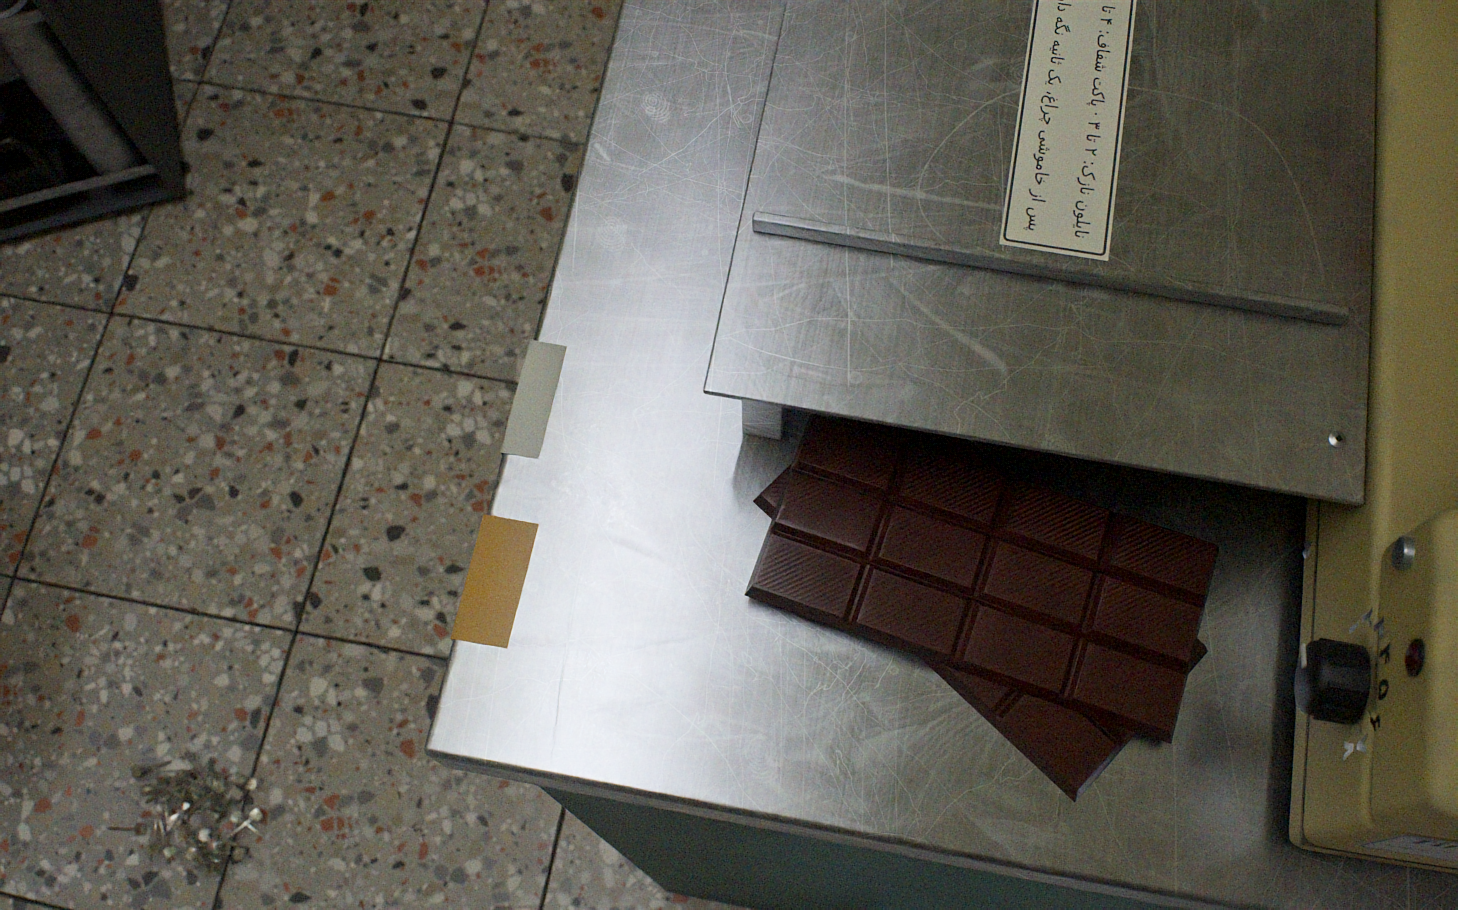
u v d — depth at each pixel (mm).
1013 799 472
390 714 1378
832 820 470
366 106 1624
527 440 518
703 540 504
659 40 579
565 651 490
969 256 462
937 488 494
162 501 1456
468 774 1357
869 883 694
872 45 499
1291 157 482
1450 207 467
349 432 1482
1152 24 502
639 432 519
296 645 1402
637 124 565
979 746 478
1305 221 473
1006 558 484
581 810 603
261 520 1448
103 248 1560
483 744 479
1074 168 481
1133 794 472
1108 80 493
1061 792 473
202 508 1453
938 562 484
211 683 1389
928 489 493
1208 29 501
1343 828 413
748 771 476
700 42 579
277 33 1659
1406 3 496
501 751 478
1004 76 494
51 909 1313
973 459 506
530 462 515
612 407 522
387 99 1626
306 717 1377
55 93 1366
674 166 559
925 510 494
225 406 1493
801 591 481
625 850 818
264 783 1355
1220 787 473
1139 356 456
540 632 493
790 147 485
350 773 1358
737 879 887
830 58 497
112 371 1507
